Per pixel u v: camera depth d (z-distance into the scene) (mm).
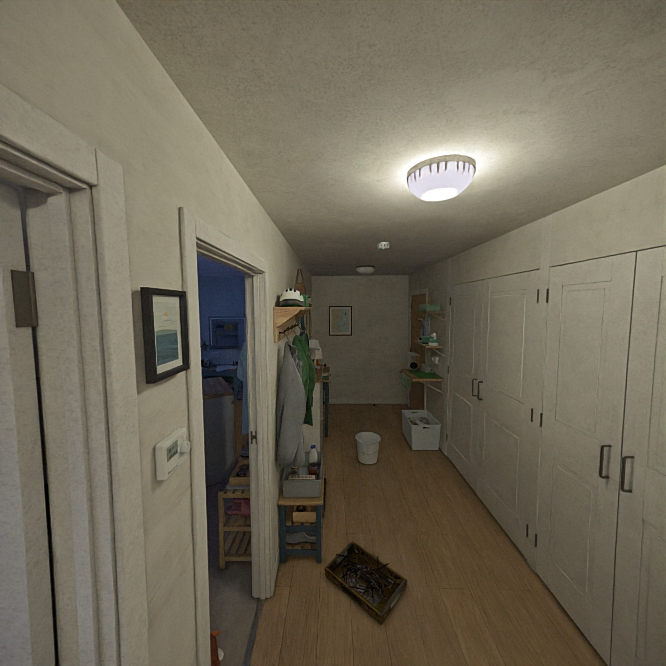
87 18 494
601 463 1463
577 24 609
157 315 647
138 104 615
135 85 607
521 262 2120
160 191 688
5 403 468
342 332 5355
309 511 2182
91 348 507
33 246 494
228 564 2079
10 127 362
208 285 5333
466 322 3001
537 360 1958
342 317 5334
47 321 504
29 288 493
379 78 738
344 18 588
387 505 2675
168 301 690
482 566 2058
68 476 526
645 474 1303
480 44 648
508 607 1786
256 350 1707
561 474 1771
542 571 1946
